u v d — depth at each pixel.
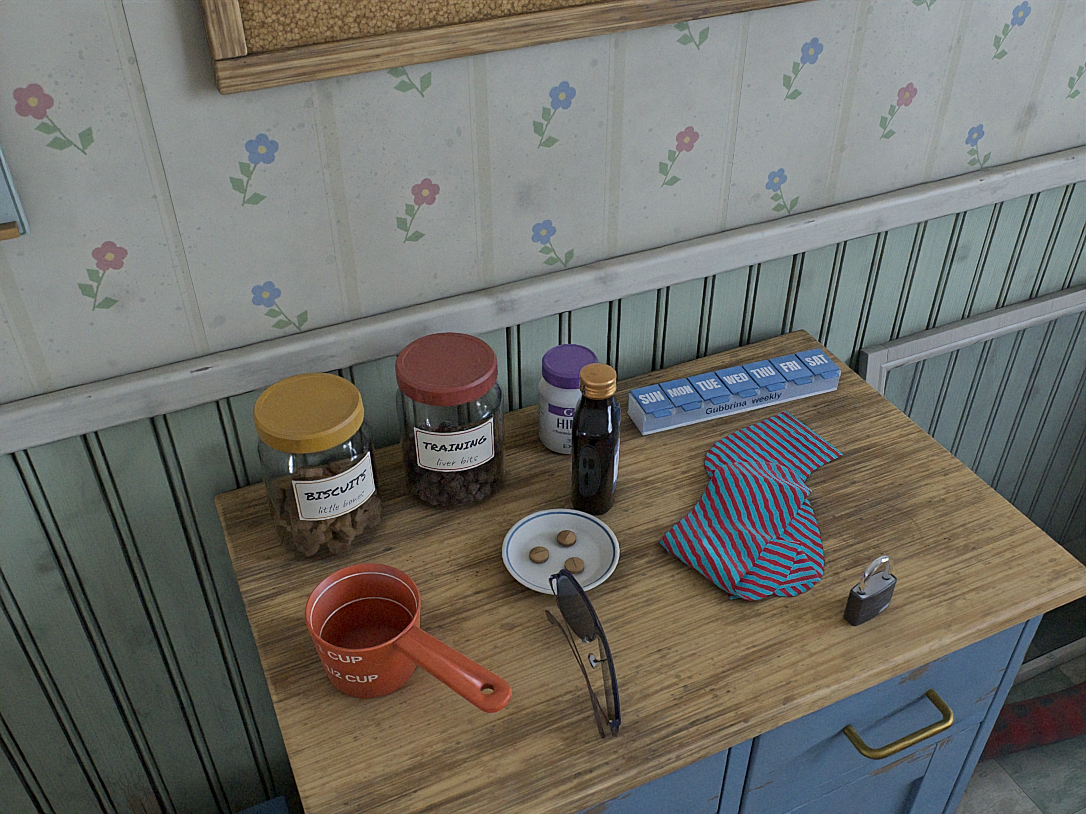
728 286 1.106
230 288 0.872
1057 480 1.664
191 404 0.894
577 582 0.789
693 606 0.847
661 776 0.746
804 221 1.082
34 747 1.065
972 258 1.250
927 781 1.037
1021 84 1.129
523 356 1.040
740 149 1.016
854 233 1.119
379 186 0.876
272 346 0.904
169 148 0.785
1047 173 1.197
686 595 0.856
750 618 0.836
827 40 0.985
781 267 1.123
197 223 0.828
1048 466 1.625
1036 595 0.853
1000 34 1.074
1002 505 0.939
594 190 0.971
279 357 0.904
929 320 1.288
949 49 1.056
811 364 1.065
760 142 1.022
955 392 1.399
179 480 0.952
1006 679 0.969
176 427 0.918
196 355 0.895
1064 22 1.103
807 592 0.858
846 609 0.828
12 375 0.835
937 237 1.203
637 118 0.946
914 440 1.013
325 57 0.779
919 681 0.888
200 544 1.005
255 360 0.897
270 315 0.903
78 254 0.802
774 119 1.013
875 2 0.984
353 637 0.820
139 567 0.990
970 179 1.156
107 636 1.021
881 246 1.171
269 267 0.876
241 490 0.963
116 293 0.833
